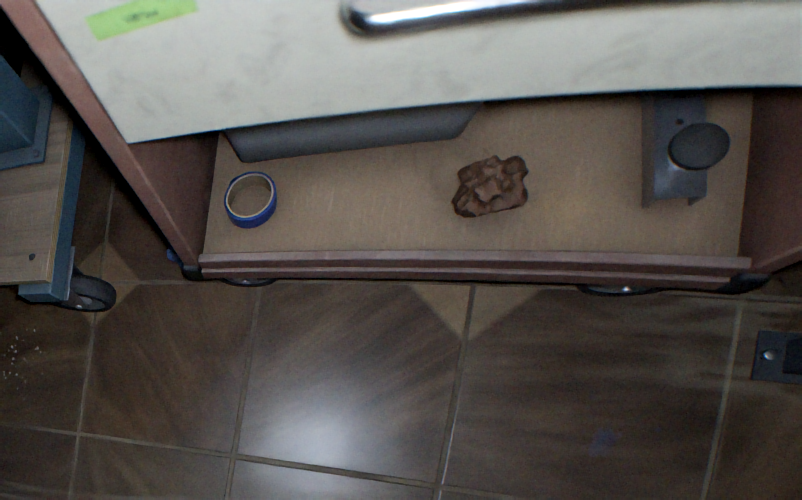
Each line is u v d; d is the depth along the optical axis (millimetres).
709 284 363
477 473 574
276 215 528
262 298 692
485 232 435
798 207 288
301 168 513
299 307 668
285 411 683
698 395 466
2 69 534
